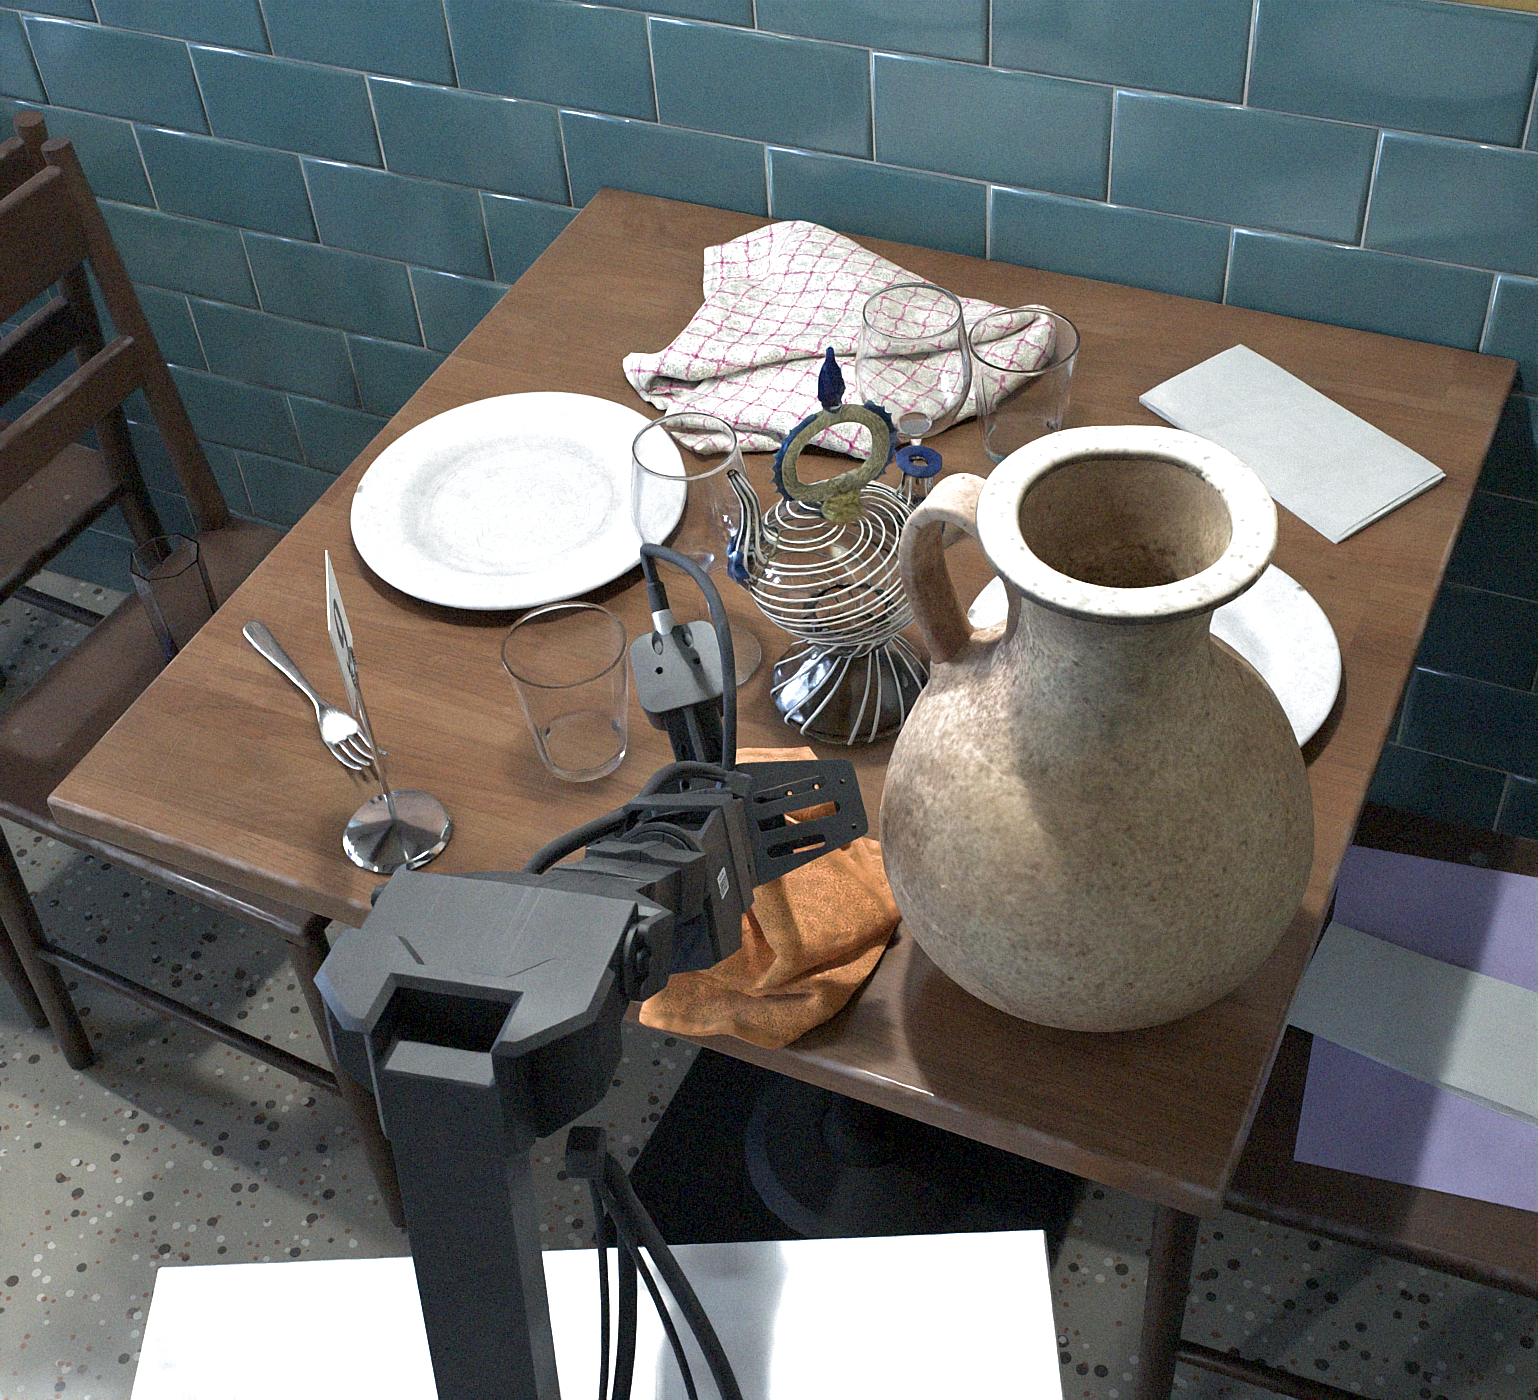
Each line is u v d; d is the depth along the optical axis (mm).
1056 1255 1946
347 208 2053
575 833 959
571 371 1692
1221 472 1005
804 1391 1048
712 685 1088
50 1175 2091
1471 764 1922
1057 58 1612
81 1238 2037
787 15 1689
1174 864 1033
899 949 1258
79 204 1814
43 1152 2110
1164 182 1645
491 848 1339
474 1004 685
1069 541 1047
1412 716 1909
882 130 1725
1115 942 1049
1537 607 1769
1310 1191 1452
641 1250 1111
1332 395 1597
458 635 1482
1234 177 1616
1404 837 1666
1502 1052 1508
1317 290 1653
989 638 1115
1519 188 1524
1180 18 1547
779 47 1714
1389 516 1496
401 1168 706
